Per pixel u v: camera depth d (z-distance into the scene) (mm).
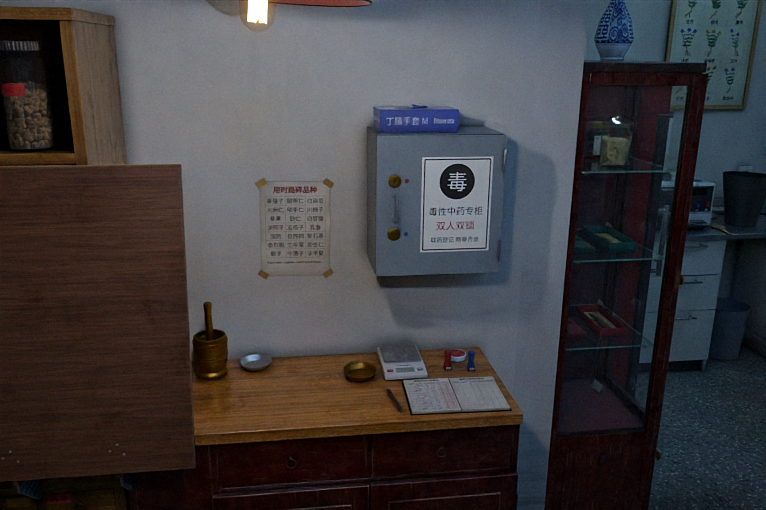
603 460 2521
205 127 1985
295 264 2137
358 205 2113
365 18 1961
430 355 2233
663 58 4129
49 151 1601
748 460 3228
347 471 1880
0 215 1552
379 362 2180
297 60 1968
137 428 1651
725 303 4408
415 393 1965
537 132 2127
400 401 1938
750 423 3551
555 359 2363
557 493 2541
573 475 2528
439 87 2046
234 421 1826
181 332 1639
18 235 1563
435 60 2022
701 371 4128
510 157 2137
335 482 1883
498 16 2011
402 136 1848
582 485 2547
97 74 1692
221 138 2000
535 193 2182
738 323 4199
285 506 1860
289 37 1947
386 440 1869
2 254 1563
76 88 1537
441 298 2240
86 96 1592
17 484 1656
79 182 1567
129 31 1885
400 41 1993
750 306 4446
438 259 1963
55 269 1582
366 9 1955
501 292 2263
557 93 2101
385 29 1977
